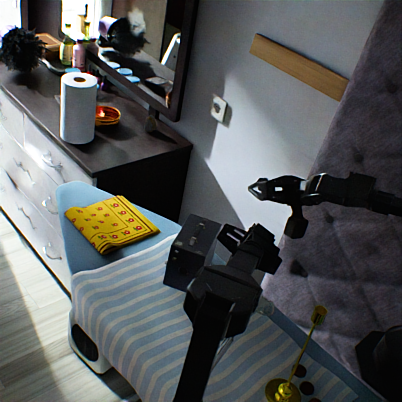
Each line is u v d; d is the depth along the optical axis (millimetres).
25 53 2334
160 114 2292
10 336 2229
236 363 1224
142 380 1207
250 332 1305
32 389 2054
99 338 1312
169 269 1344
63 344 2241
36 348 2204
